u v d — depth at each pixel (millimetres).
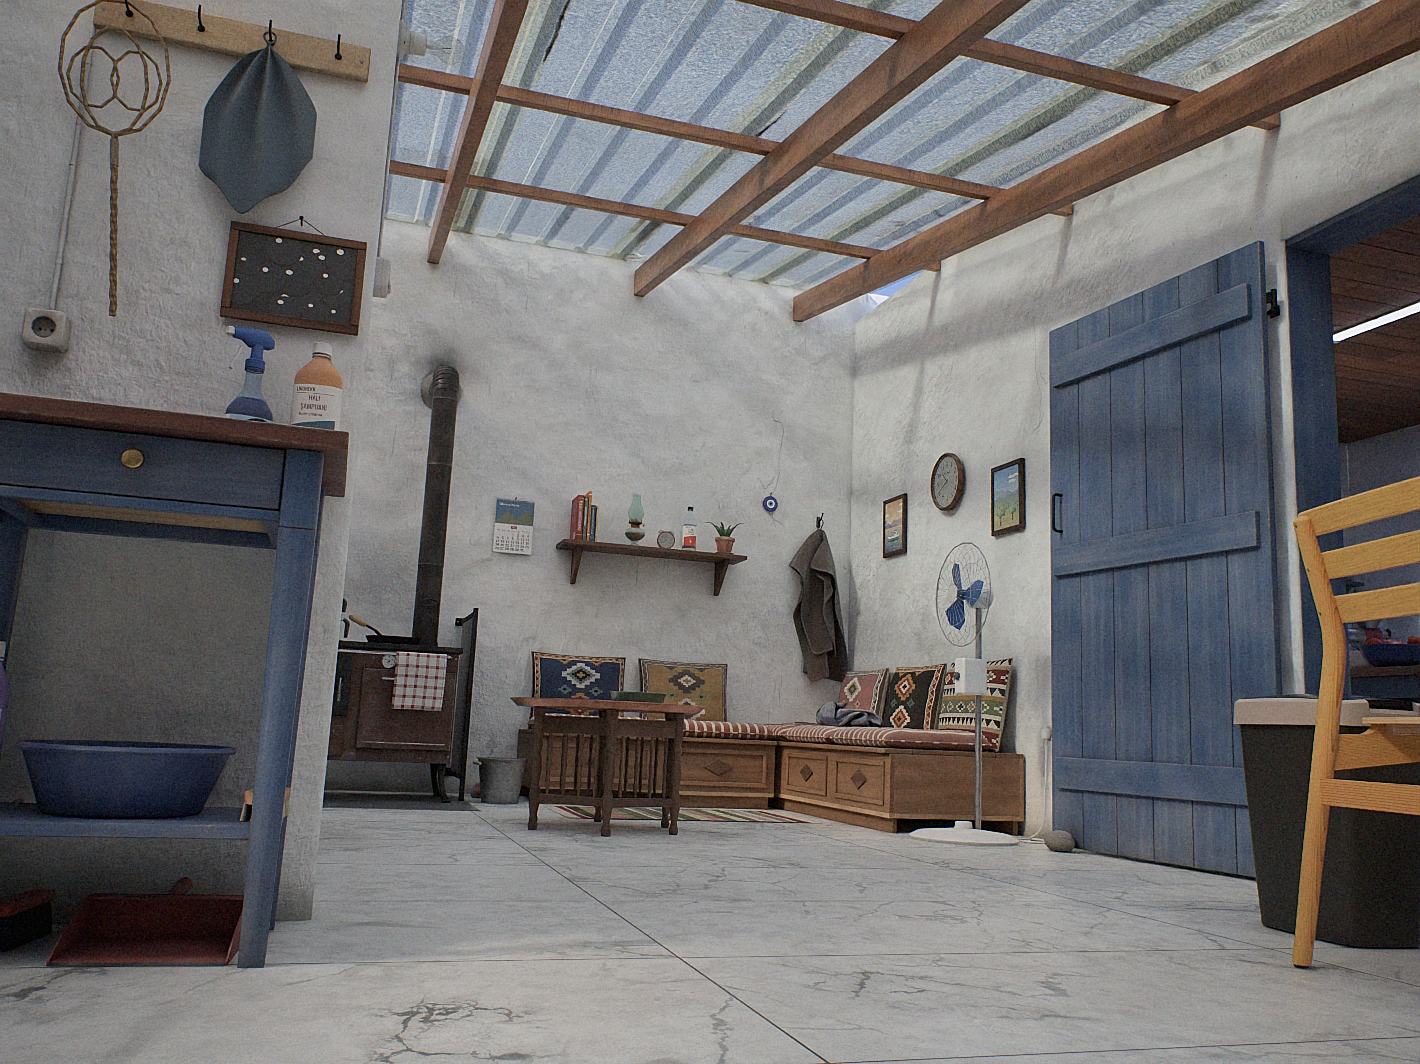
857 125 3645
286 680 1727
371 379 5900
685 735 5477
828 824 4825
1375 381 6534
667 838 3891
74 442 1691
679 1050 1337
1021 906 2652
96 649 2017
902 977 1803
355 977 1631
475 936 1980
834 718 5353
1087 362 4275
